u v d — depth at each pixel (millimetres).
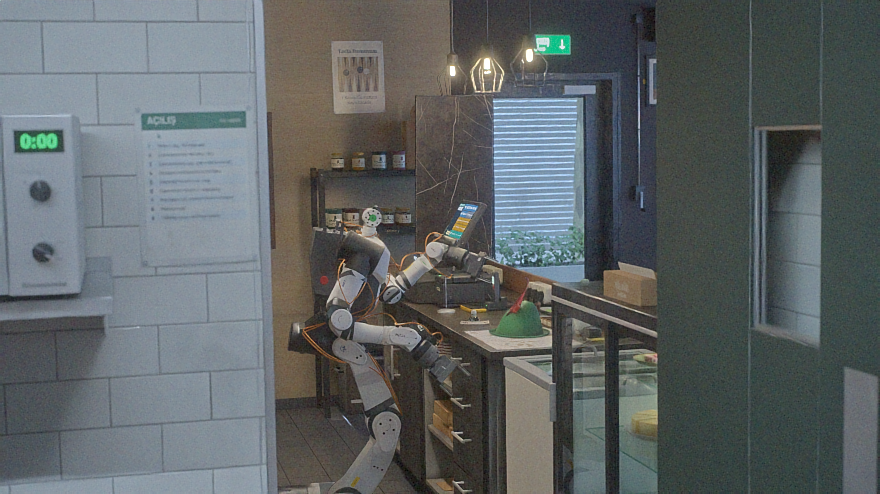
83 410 2597
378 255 4703
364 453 5011
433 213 6790
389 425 4940
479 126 6773
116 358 2605
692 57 2759
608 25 8413
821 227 2281
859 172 2158
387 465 4986
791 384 2405
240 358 2668
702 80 2716
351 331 4655
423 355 4674
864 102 2136
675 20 2834
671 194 2890
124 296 2599
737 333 2607
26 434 2573
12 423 2564
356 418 7784
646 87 8494
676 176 2861
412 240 8199
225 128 2617
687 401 2850
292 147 7959
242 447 2684
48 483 2591
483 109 6763
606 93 8559
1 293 2084
